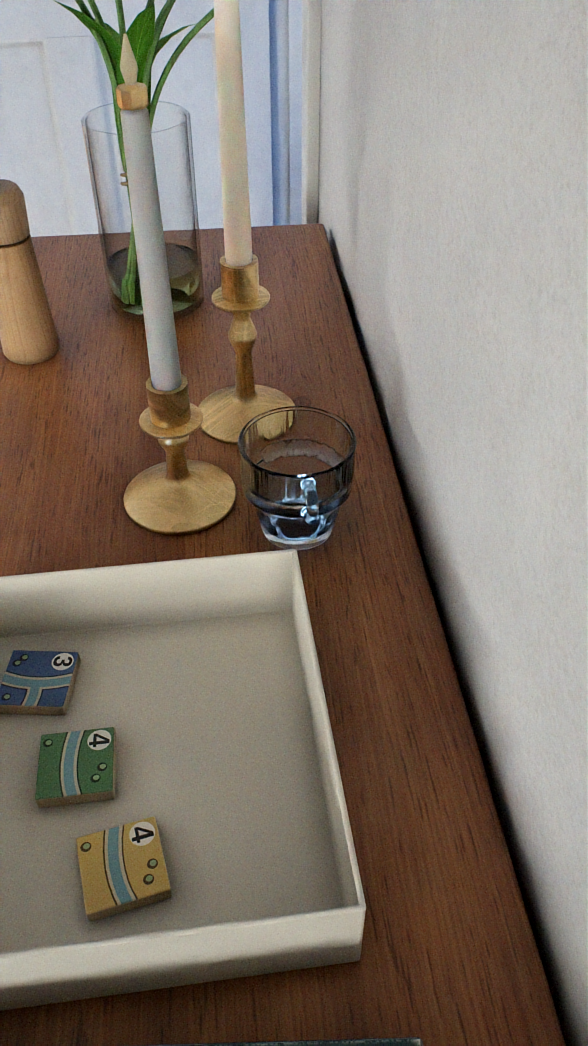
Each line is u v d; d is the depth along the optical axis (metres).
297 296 0.961
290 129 2.031
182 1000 0.426
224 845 0.482
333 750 0.462
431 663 0.580
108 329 0.910
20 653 0.571
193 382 0.834
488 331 0.484
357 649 0.589
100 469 0.736
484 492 0.513
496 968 0.436
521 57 0.406
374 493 0.710
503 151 0.440
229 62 0.589
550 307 0.392
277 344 0.886
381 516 0.689
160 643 0.590
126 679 0.568
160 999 0.426
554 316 0.388
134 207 0.541
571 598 0.390
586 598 0.373
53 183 2.011
